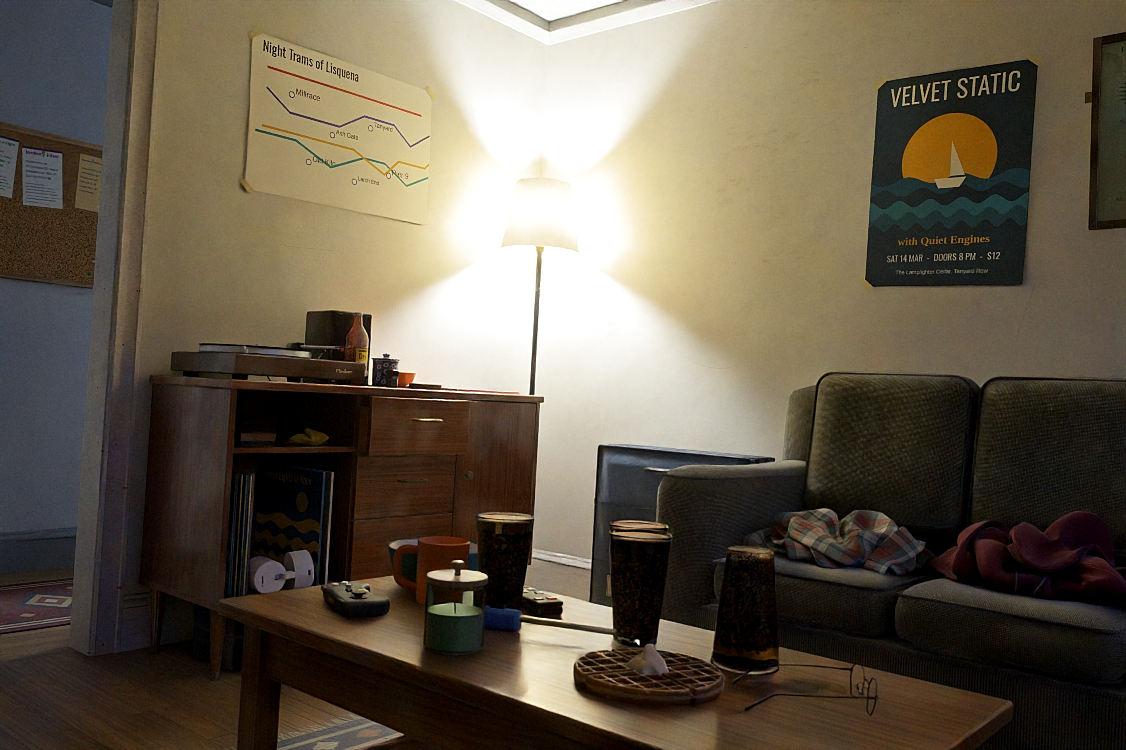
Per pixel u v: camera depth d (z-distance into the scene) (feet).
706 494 7.764
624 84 11.905
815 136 10.193
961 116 9.199
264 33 9.544
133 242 8.551
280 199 9.731
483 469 10.022
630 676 3.579
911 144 9.508
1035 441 7.644
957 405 8.120
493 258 12.097
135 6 8.516
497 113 12.085
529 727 3.513
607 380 11.822
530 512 10.604
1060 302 8.561
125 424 8.536
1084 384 7.555
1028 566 6.488
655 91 11.590
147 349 8.716
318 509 8.631
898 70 9.644
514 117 12.324
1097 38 8.428
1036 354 8.665
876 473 8.390
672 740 3.087
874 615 6.786
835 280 9.957
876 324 9.646
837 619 6.919
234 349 8.180
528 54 12.495
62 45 11.871
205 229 9.117
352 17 10.351
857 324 9.776
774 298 10.401
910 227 9.462
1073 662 5.924
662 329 11.332
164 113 8.781
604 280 11.939
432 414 9.239
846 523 7.816
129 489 8.563
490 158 12.011
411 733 3.923
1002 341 8.860
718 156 10.962
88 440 8.600
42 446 11.812
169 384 8.407
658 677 3.620
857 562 7.297
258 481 9.488
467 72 11.671
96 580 8.386
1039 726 6.047
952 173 9.234
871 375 8.711
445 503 9.622
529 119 12.542
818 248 10.100
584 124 12.292
